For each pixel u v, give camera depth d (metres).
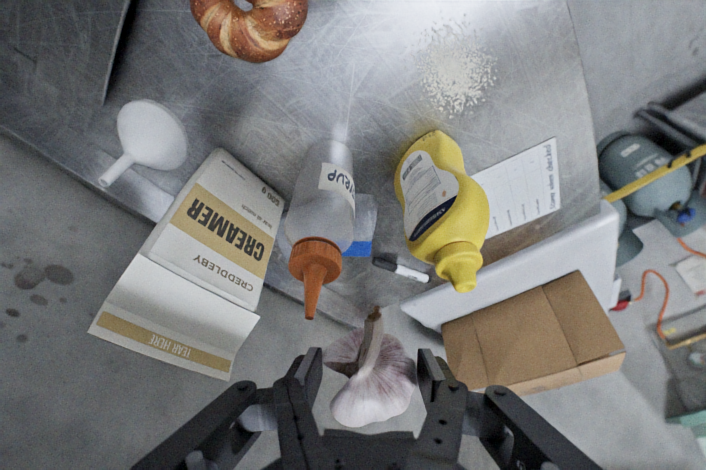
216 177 0.277
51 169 0.255
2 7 0.145
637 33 0.710
